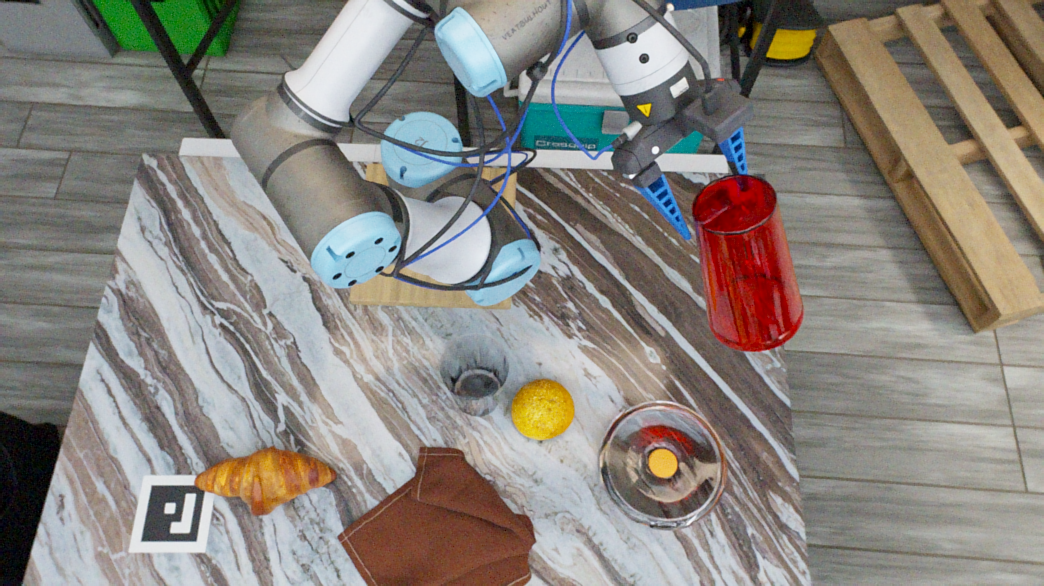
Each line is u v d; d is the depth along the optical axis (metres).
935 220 2.095
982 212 1.992
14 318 2.018
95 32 2.262
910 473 1.849
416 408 0.989
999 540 1.789
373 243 0.648
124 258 1.076
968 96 2.135
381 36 0.646
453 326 1.034
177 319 1.039
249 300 1.050
